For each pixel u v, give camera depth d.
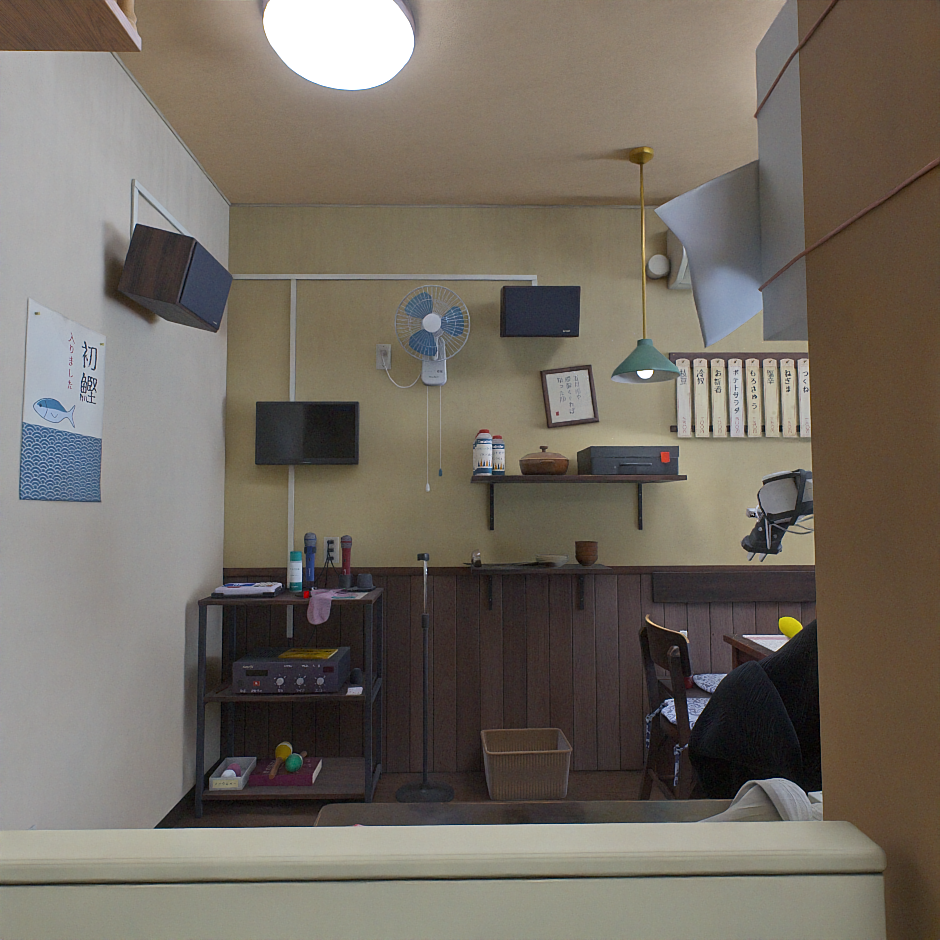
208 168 2.778
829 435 0.385
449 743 2.988
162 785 2.394
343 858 0.307
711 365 3.081
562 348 3.096
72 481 1.840
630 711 3.009
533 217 3.128
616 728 3.004
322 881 0.308
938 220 0.297
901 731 0.323
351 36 1.836
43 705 1.712
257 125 2.464
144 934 0.305
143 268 2.002
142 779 2.244
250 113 2.388
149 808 2.294
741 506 3.070
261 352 3.070
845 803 0.370
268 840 0.321
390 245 3.109
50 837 0.325
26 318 1.648
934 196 0.300
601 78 2.198
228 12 1.898
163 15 1.909
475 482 2.914
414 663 3.005
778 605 3.049
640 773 2.962
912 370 0.314
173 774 2.486
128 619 2.152
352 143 2.589
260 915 0.306
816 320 0.399
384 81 2.065
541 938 0.308
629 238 3.130
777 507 1.723
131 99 2.179
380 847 0.314
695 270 0.472
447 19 1.928
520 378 3.085
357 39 1.848
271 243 3.099
